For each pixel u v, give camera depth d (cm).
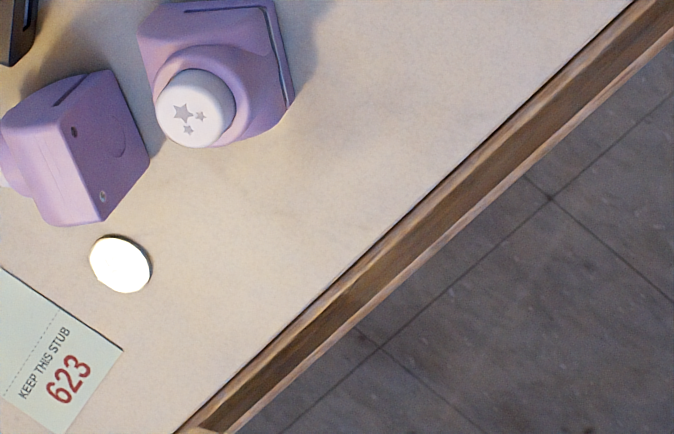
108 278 52.5
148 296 52.7
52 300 54.2
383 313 167.2
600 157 148.3
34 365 56.2
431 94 44.8
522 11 42.5
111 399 56.0
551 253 156.2
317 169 47.6
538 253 156.7
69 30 47.6
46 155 45.2
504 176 45.5
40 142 45.0
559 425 168.2
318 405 177.7
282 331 52.0
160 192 50.0
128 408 56.0
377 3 43.7
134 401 55.7
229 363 53.2
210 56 42.3
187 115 42.3
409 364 170.1
